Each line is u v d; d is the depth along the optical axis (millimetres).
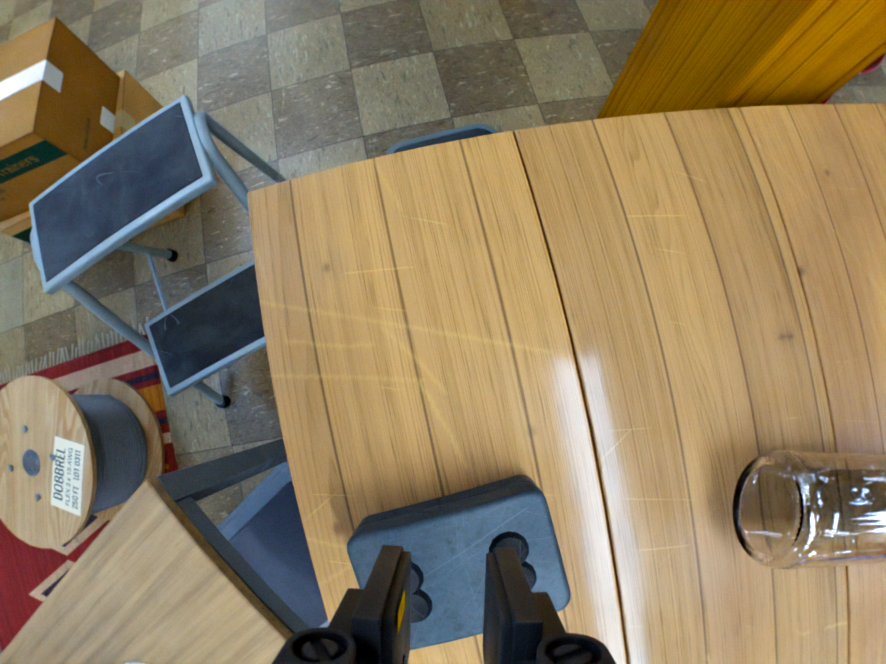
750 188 223
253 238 230
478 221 226
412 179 230
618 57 1021
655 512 209
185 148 515
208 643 310
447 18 1049
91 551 321
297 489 216
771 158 225
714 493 208
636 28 1030
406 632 93
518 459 214
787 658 195
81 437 716
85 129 682
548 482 212
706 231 222
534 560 175
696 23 258
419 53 1039
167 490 341
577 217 225
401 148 701
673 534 207
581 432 214
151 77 1073
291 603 678
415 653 206
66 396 725
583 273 222
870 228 218
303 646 61
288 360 223
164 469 954
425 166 230
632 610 204
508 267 223
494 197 227
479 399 218
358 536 180
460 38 1040
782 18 186
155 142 519
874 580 196
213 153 530
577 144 229
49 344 1004
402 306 223
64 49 609
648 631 202
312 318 225
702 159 226
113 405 906
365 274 226
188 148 515
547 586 174
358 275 226
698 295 218
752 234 221
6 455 719
